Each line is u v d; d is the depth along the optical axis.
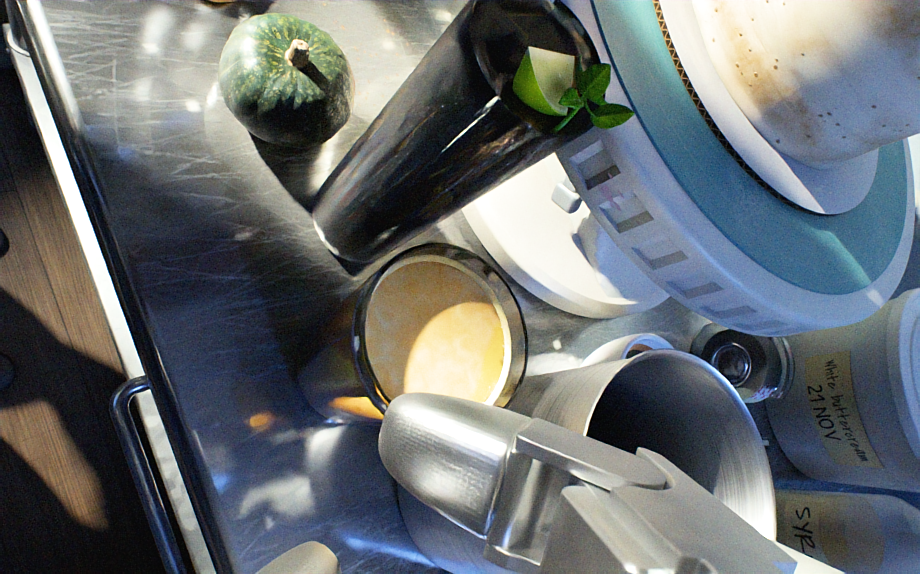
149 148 0.299
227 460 0.284
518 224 0.379
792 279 0.276
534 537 0.118
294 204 0.332
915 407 0.418
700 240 0.249
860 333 0.460
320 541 0.297
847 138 0.276
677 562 0.080
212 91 0.323
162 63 0.313
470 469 0.112
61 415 1.022
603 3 0.250
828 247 0.301
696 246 0.249
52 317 1.048
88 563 0.994
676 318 0.479
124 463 1.052
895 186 0.362
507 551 0.111
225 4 0.339
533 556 0.112
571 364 0.410
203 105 0.319
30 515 0.969
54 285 1.060
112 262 0.284
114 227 0.283
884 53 0.234
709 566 0.079
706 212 0.253
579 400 0.223
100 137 0.289
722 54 0.274
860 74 0.244
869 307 0.312
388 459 0.125
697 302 0.280
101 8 0.303
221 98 0.325
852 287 0.304
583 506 0.095
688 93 0.267
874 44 0.234
